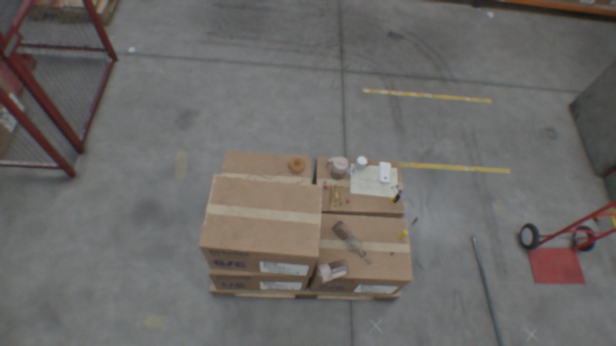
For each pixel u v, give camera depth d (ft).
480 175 10.273
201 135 9.918
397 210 7.584
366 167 7.993
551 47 13.312
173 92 10.499
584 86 12.512
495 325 8.297
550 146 11.057
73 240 8.240
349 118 10.726
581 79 12.666
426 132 10.788
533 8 14.344
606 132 10.423
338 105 10.912
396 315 8.232
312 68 11.506
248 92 10.784
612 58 13.431
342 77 11.460
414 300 8.433
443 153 10.494
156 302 7.822
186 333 7.602
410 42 12.572
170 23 11.795
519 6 14.297
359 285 7.316
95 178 9.006
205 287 8.080
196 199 9.034
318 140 10.244
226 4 12.500
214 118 10.223
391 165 8.089
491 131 11.078
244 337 7.688
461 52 12.618
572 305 8.763
